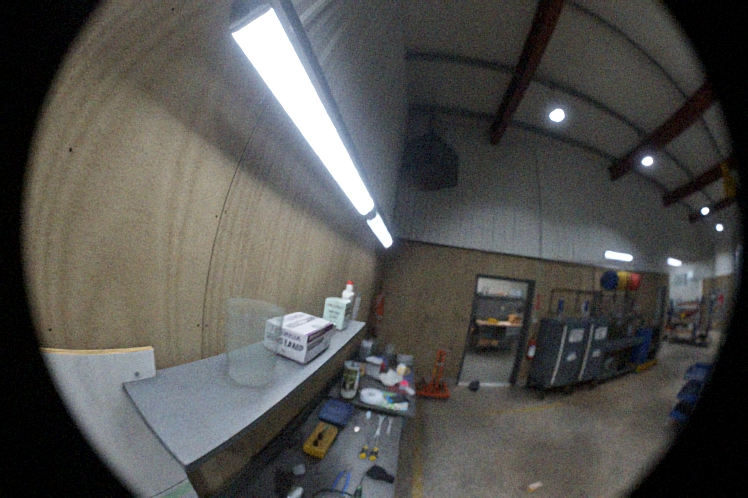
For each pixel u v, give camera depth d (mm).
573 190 3586
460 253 3675
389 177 3009
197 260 371
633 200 3167
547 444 1109
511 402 2321
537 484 573
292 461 543
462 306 3452
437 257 3719
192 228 352
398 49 2243
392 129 2699
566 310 3056
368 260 2288
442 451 1410
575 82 2075
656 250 2657
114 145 135
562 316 3046
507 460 1076
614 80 1488
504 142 4078
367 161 1762
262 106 493
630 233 3032
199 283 377
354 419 1026
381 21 1356
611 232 3184
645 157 1718
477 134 4206
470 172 4022
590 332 2262
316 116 539
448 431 1780
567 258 3309
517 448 1226
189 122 287
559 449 933
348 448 739
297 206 800
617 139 2536
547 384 2214
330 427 843
